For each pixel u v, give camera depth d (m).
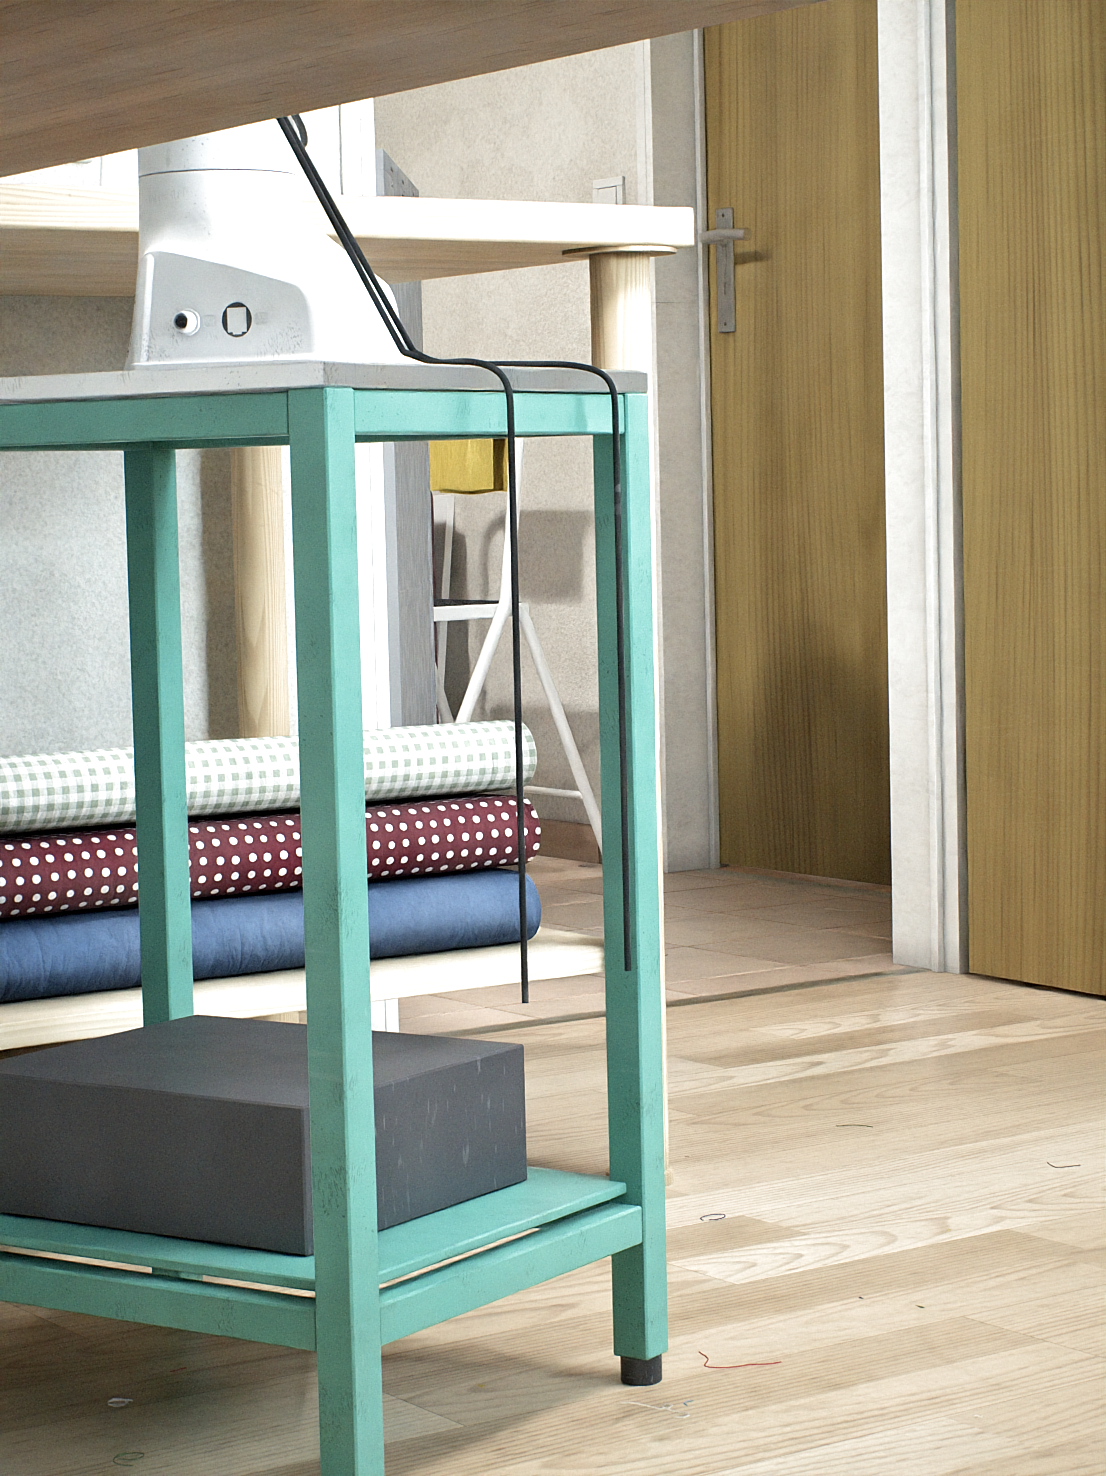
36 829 2.749
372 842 2.914
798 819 5.262
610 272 2.919
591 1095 3.444
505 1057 2.303
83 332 3.458
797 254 5.171
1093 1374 2.331
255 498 3.491
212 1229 2.157
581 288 5.493
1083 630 3.957
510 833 3.001
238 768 2.843
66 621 3.464
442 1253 2.129
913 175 4.189
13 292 3.337
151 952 2.550
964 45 4.075
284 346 2.163
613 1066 2.317
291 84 0.861
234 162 2.198
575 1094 3.452
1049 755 4.024
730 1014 3.945
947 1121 3.259
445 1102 2.242
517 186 5.631
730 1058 3.645
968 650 4.143
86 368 3.462
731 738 5.394
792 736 5.261
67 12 0.723
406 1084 2.203
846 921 4.748
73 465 3.459
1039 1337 2.434
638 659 2.288
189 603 3.548
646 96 5.298
